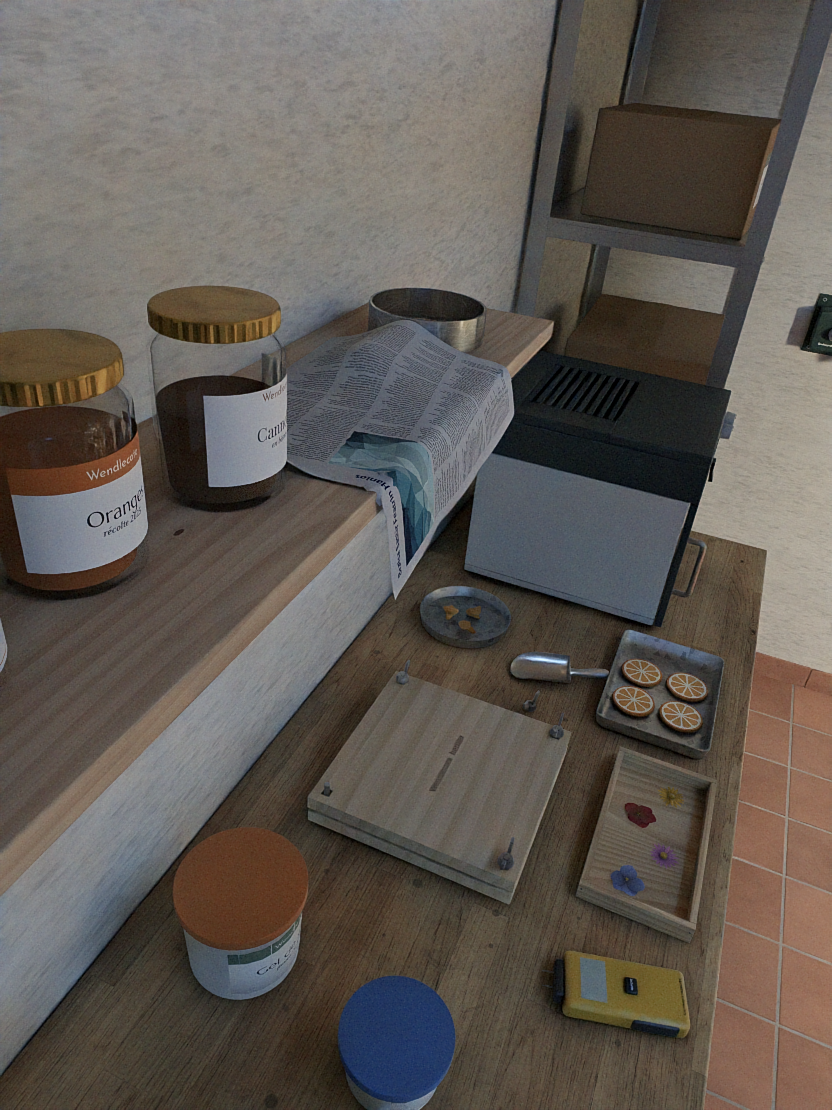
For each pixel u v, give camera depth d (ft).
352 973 2.804
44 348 1.428
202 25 2.022
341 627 4.112
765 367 7.355
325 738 3.709
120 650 1.432
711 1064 5.379
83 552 1.476
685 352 5.640
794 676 8.655
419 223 3.602
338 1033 2.440
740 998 5.770
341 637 4.153
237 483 1.801
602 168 5.000
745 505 8.022
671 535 4.243
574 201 5.579
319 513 1.879
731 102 6.528
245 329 1.643
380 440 2.212
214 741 3.168
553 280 6.280
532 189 5.071
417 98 3.238
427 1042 2.436
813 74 4.185
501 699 4.014
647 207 4.992
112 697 1.334
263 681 3.431
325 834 3.273
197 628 1.499
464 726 3.619
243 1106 2.439
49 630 1.463
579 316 7.671
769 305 7.106
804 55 4.164
